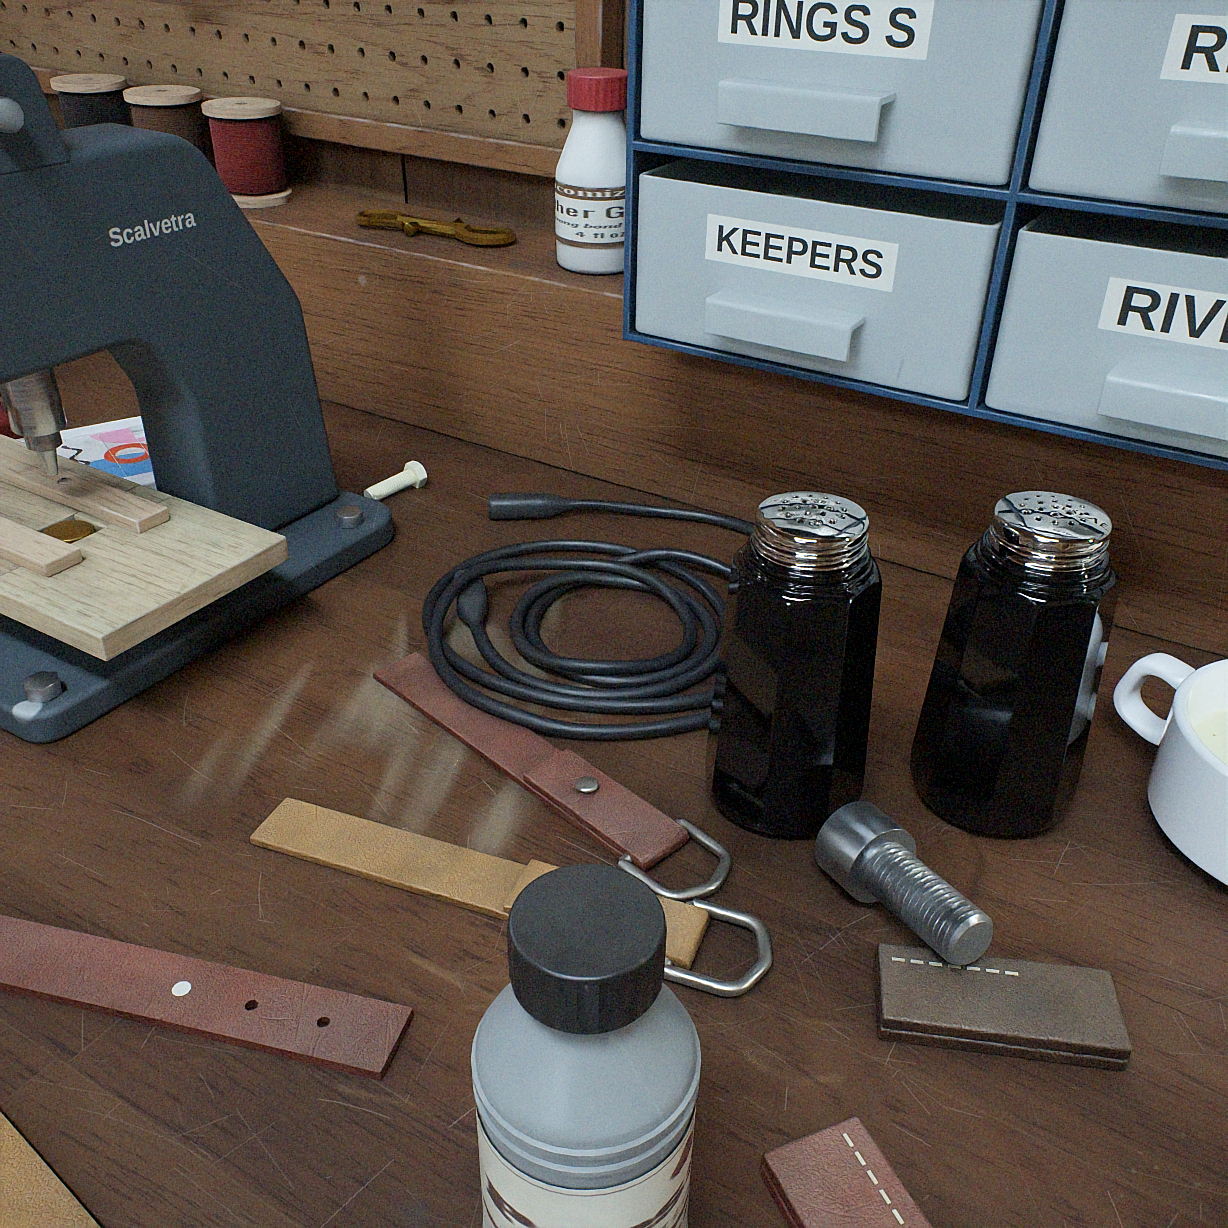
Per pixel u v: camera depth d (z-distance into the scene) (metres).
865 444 0.618
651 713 0.525
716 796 0.463
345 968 0.403
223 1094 0.362
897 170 0.488
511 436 0.745
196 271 0.535
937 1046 0.379
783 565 0.406
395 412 0.790
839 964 0.407
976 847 0.457
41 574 0.508
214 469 0.577
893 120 0.479
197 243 0.531
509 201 0.781
